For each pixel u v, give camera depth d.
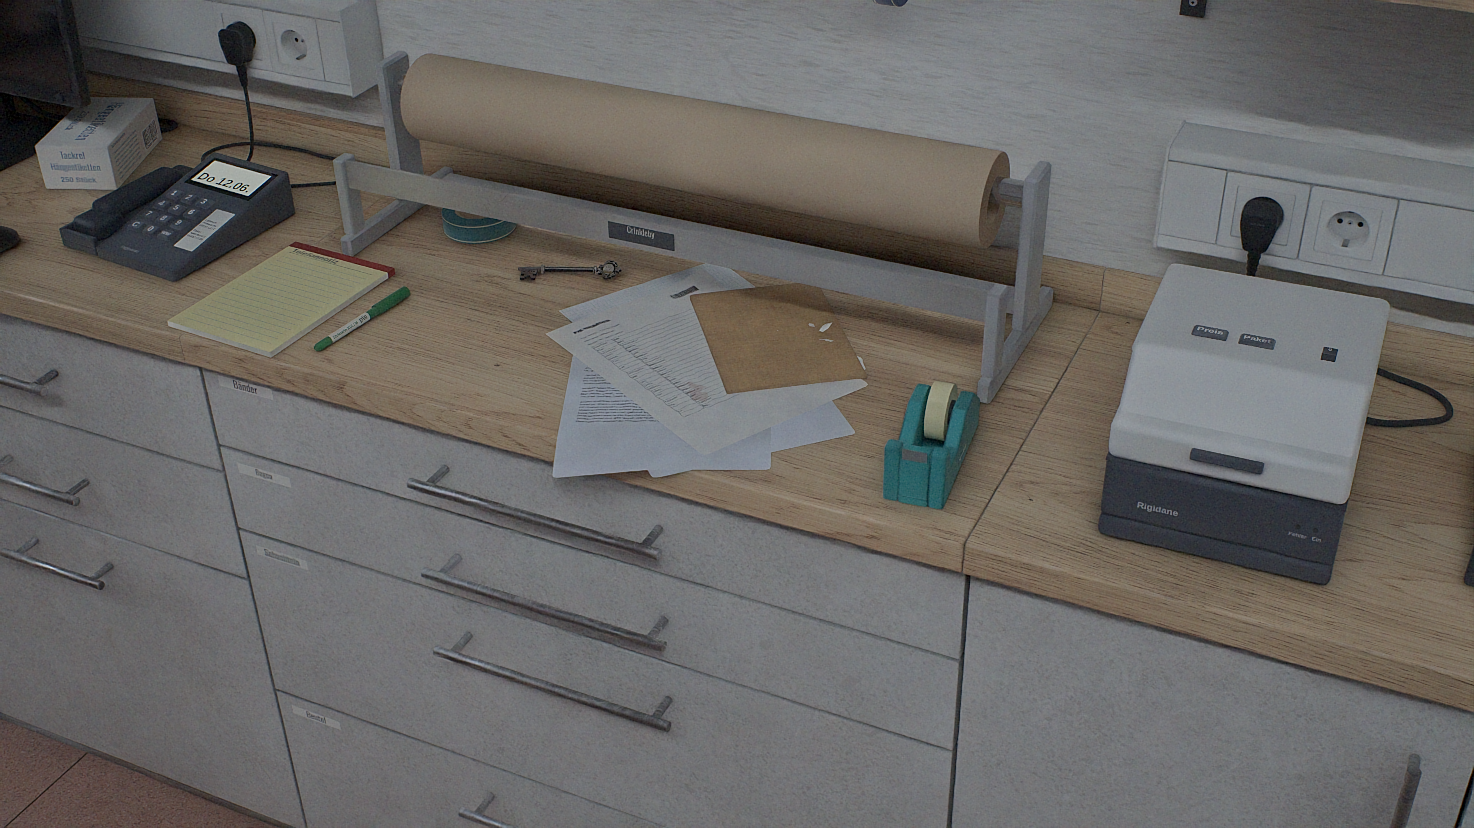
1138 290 1.783
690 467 1.580
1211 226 1.650
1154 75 1.671
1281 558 1.415
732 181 1.764
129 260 1.930
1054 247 1.819
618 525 1.686
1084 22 1.675
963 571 1.493
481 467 1.731
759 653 1.692
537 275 1.909
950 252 1.861
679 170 1.787
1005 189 1.672
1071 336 1.775
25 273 1.934
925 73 1.780
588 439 1.624
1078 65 1.700
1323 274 1.624
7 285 1.910
